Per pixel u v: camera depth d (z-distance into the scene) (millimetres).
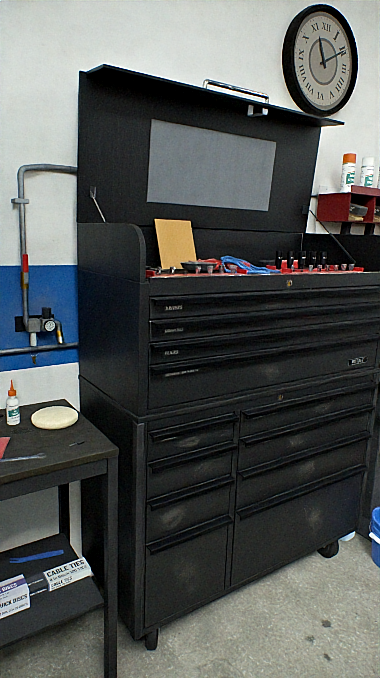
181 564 1703
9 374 1796
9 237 1702
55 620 1544
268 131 2138
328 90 2369
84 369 1841
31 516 1959
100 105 1700
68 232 1817
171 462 1549
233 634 1893
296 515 2023
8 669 1709
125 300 1480
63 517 1978
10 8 1566
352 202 2533
